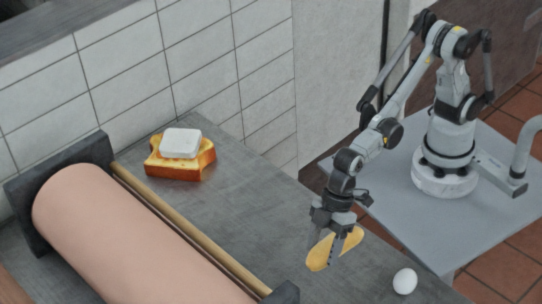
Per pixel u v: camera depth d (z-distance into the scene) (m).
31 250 1.438
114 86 1.562
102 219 1.251
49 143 1.512
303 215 1.489
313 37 2.146
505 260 2.486
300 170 2.451
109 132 1.616
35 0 3.221
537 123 1.286
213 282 1.146
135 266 1.177
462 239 1.445
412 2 2.248
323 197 1.221
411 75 1.264
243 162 1.618
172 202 1.539
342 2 2.163
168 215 1.339
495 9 2.672
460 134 1.439
